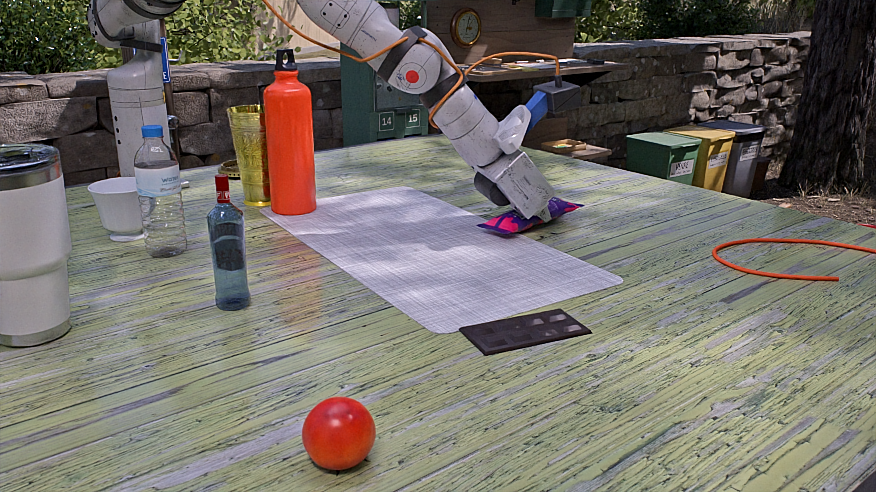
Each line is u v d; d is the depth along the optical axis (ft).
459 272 3.094
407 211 3.933
